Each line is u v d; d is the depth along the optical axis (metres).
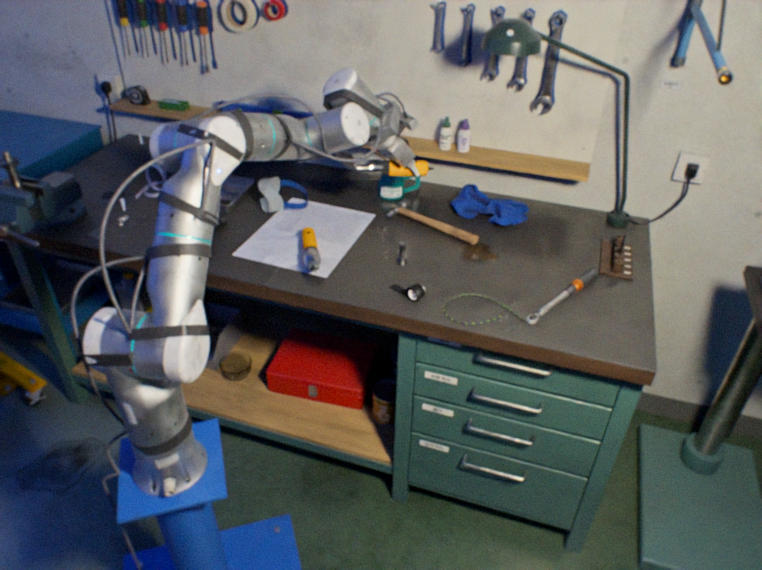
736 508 2.012
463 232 1.838
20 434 2.276
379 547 1.942
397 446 1.919
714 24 1.627
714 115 1.752
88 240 1.811
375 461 2.019
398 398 1.794
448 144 1.967
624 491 2.125
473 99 1.930
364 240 1.838
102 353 1.088
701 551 1.886
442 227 1.869
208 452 1.386
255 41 2.053
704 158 1.794
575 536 1.892
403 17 1.857
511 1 1.737
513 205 1.975
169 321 1.088
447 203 2.034
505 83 1.871
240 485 2.119
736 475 2.119
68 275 2.802
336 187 2.112
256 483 2.127
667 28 1.668
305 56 2.027
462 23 1.813
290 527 1.979
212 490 1.306
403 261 1.727
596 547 1.953
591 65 1.764
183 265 1.100
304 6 1.934
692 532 1.939
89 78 2.380
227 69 2.145
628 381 1.443
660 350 2.250
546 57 1.791
